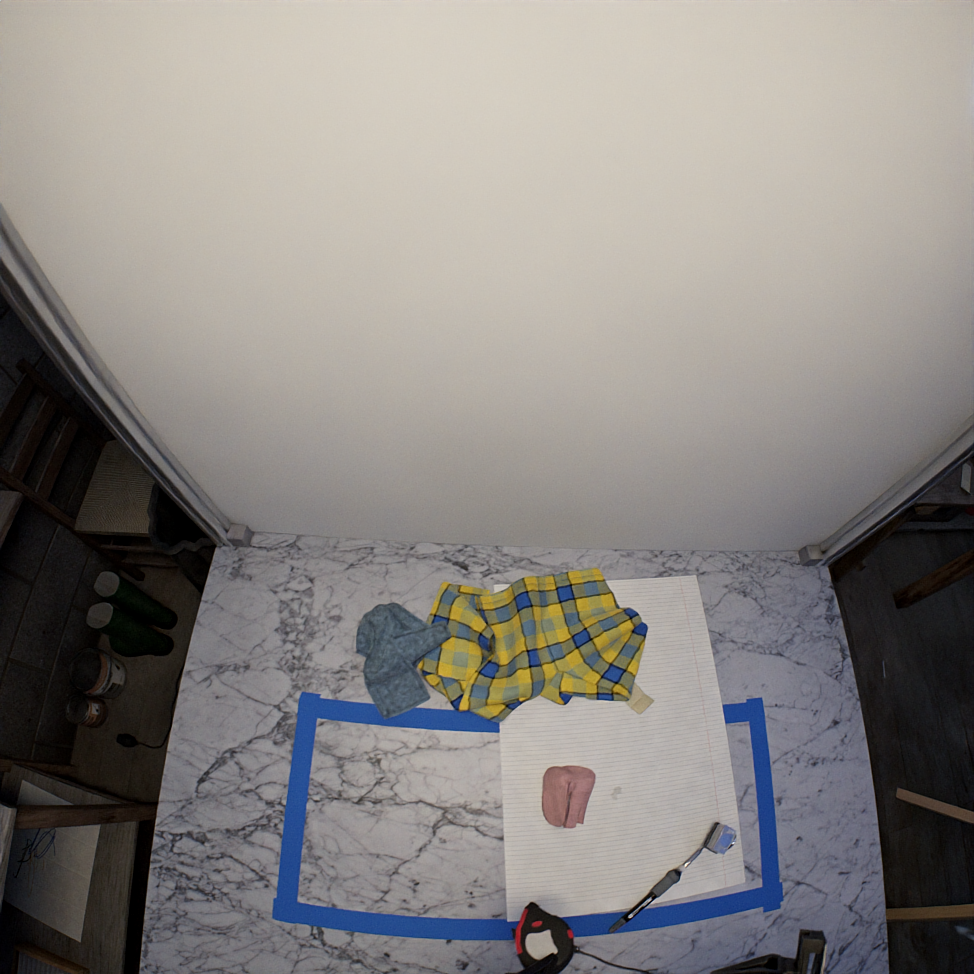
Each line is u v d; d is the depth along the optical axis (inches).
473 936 21.86
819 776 26.75
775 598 34.56
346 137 12.11
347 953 20.76
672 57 9.64
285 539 36.18
